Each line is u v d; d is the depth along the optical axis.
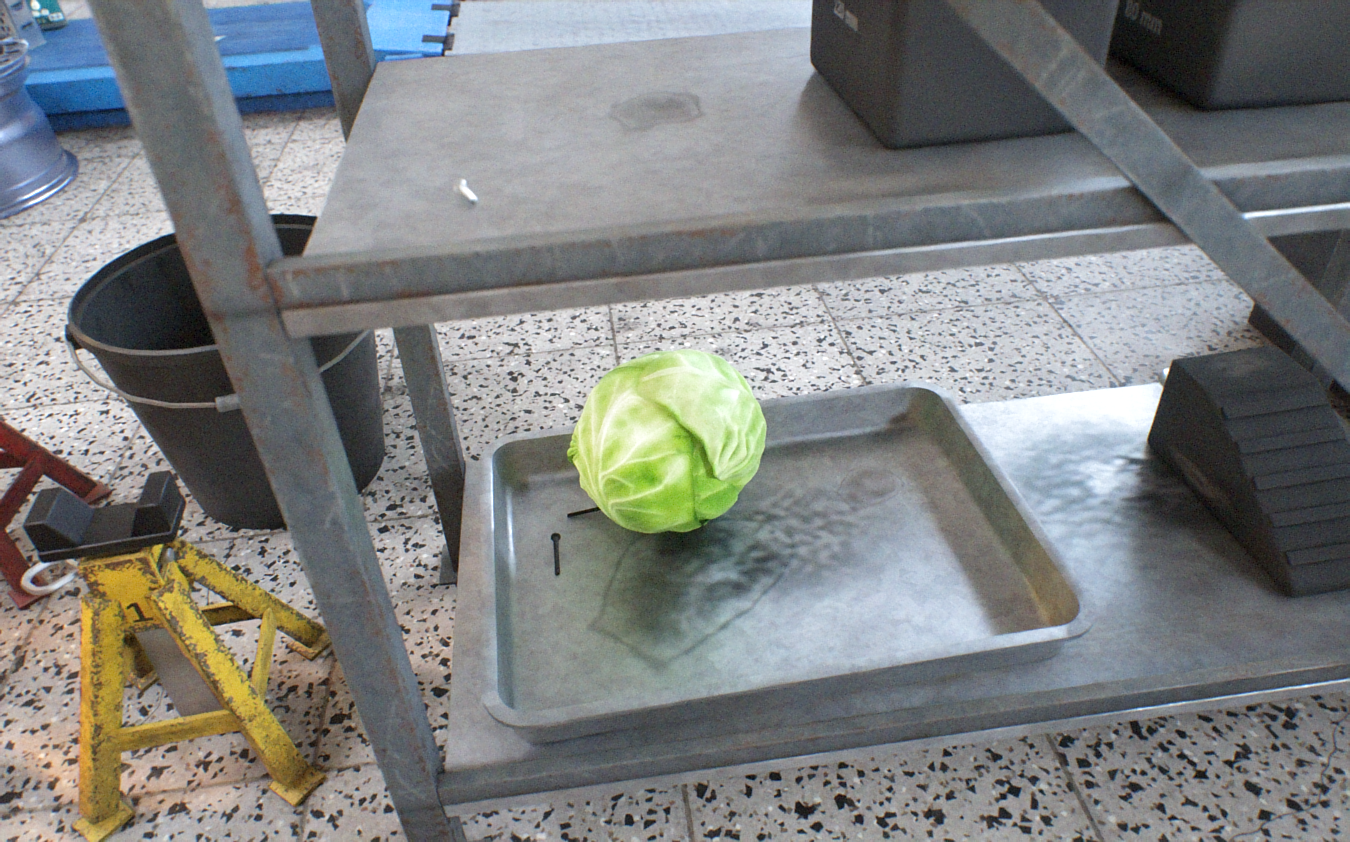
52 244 1.638
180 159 0.369
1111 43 0.628
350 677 0.551
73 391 1.271
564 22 2.322
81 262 1.578
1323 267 1.113
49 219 1.723
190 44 0.347
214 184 0.376
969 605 0.749
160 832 0.759
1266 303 0.470
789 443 0.918
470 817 0.757
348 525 0.486
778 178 0.501
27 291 1.504
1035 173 0.491
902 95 0.500
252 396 0.434
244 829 0.758
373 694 0.562
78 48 2.140
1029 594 0.753
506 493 0.875
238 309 0.409
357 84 0.681
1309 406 0.798
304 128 2.043
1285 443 0.783
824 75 0.608
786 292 1.393
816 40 0.614
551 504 0.865
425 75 0.670
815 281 0.436
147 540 0.685
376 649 0.540
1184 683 0.663
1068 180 0.483
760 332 1.310
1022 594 0.756
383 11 2.303
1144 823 0.728
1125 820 0.731
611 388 0.772
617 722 0.662
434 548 1.002
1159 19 0.572
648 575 0.790
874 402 0.915
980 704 0.657
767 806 0.753
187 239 0.388
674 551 0.811
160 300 1.060
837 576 0.780
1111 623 0.732
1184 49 0.549
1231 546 0.791
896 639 0.726
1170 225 0.443
